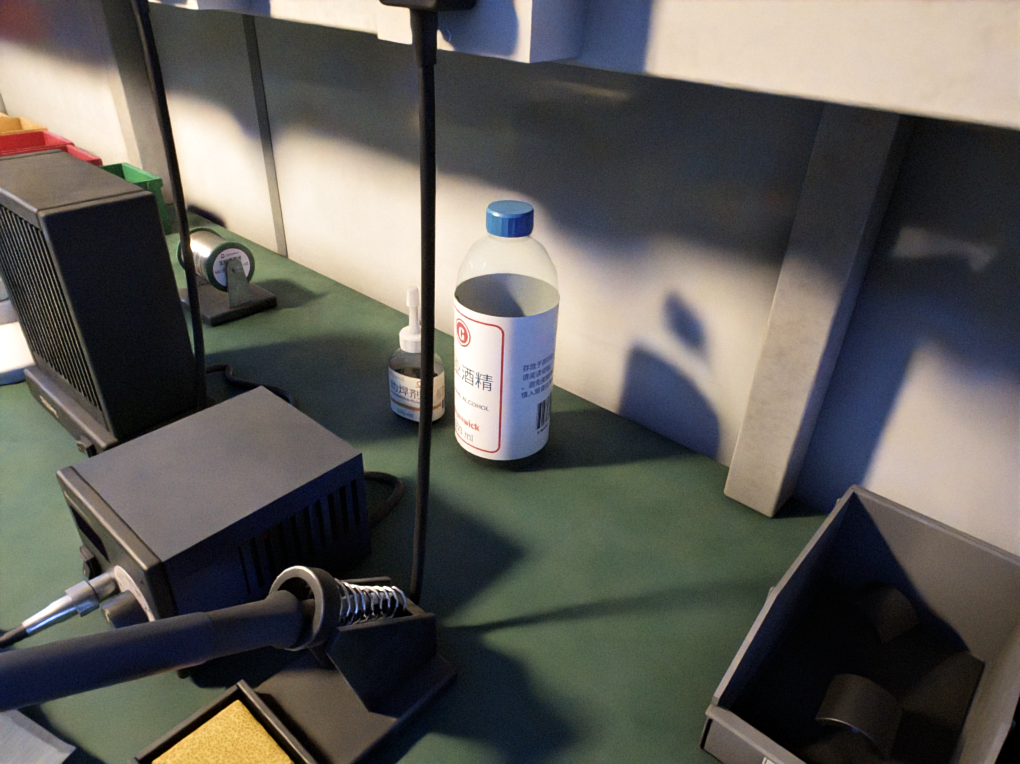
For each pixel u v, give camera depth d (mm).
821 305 428
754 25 233
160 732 361
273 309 777
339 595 320
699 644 418
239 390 635
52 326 512
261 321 751
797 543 493
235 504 376
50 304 496
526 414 522
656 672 401
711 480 549
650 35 257
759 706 380
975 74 199
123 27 930
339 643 319
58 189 470
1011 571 384
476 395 515
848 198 395
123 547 348
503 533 492
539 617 431
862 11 211
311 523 408
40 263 474
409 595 402
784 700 384
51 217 431
